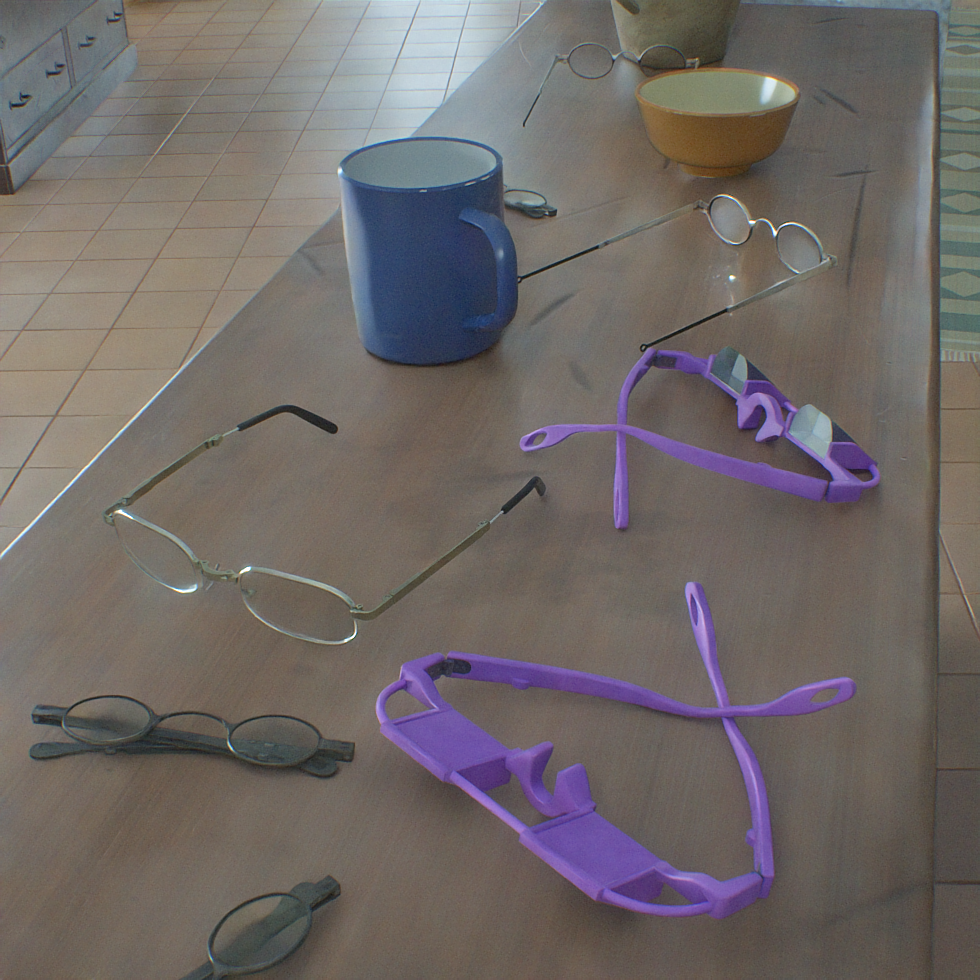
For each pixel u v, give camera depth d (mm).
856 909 427
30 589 584
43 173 4121
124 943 425
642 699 504
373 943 422
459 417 696
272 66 5018
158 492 646
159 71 5021
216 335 786
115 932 428
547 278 836
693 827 458
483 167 748
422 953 419
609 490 634
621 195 949
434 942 422
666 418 688
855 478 613
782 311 787
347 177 709
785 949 415
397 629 553
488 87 1175
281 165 4098
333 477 652
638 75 1192
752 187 955
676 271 839
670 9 1171
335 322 794
